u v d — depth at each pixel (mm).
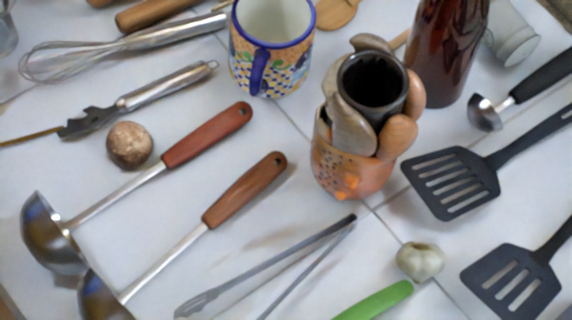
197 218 1185
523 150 1244
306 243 1162
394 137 1081
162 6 1292
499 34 1280
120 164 1198
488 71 1306
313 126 1153
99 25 1303
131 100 1232
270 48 1189
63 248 1077
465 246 1189
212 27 1294
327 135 1118
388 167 1157
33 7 1309
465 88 1292
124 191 1186
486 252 1187
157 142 1229
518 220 1209
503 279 1142
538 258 1180
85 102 1248
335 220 1195
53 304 1126
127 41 1264
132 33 1271
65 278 1141
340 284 1157
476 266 1143
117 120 1239
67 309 1125
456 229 1198
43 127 1229
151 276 1141
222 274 1154
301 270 1162
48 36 1290
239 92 1269
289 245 1176
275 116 1256
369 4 1345
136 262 1155
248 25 1280
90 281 1054
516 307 1158
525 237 1199
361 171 1139
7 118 1231
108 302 1039
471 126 1266
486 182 1218
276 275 1159
